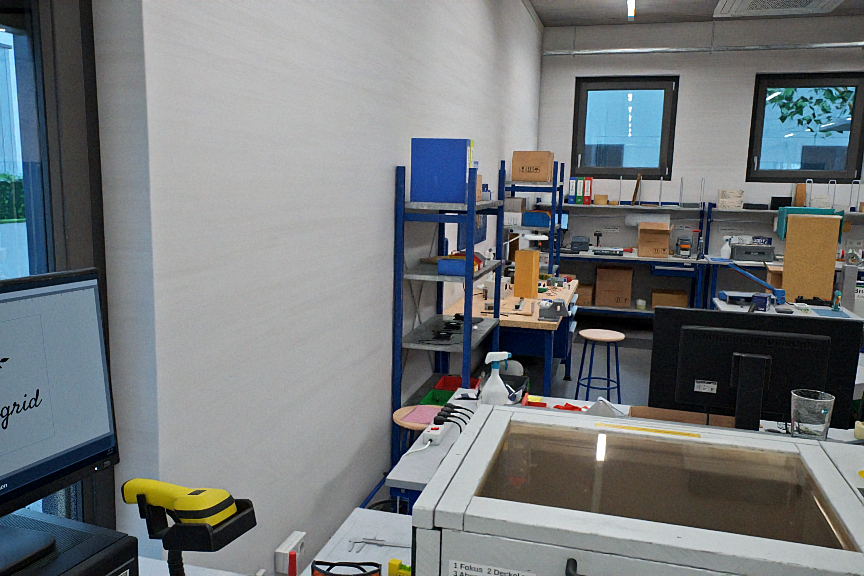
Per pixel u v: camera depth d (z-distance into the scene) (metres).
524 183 6.445
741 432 1.461
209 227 2.041
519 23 7.073
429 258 4.138
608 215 8.928
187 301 1.961
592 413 1.580
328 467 3.014
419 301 4.186
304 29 2.544
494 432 1.421
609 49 8.366
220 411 2.161
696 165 8.591
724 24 8.308
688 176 8.630
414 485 2.202
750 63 8.296
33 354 1.059
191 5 1.901
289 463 2.647
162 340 1.866
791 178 8.477
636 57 8.593
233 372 2.219
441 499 1.124
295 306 2.609
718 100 8.433
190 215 1.950
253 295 2.308
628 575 1.027
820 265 5.713
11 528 1.065
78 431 1.130
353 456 3.298
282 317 2.515
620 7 7.743
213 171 2.044
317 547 2.957
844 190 8.236
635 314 8.353
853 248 8.296
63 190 1.677
